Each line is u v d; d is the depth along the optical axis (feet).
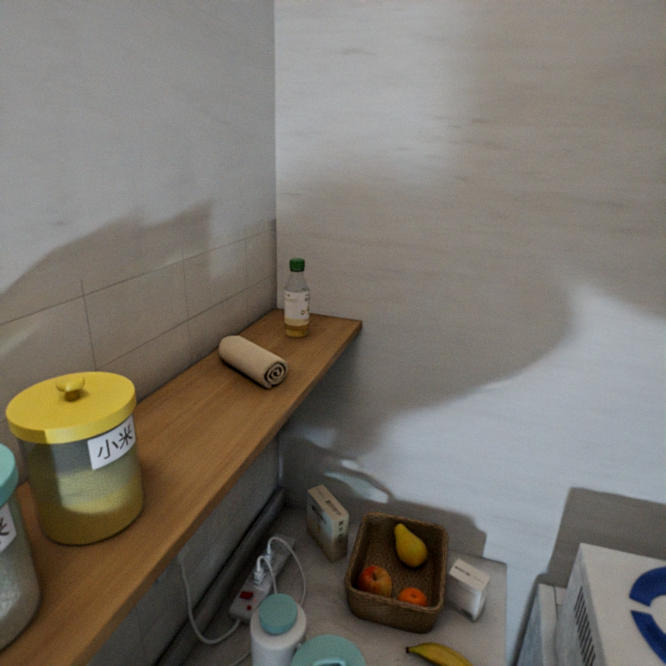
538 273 2.996
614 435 3.178
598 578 2.658
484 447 3.516
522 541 3.678
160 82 2.127
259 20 2.831
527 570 3.751
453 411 3.500
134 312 2.191
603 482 3.311
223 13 2.487
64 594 1.323
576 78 2.596
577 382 3.142
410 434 3.681
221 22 2.483
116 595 1.327
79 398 1.457
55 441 1.316
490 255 3.053
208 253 2.691
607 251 2.829
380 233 3.235
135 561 1.437
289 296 2.996
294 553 3.576
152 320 2.319
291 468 4.181
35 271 1.679
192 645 3.049
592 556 2.803
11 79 1.494
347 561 3.762
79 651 1.178
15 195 1.567
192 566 3.026
